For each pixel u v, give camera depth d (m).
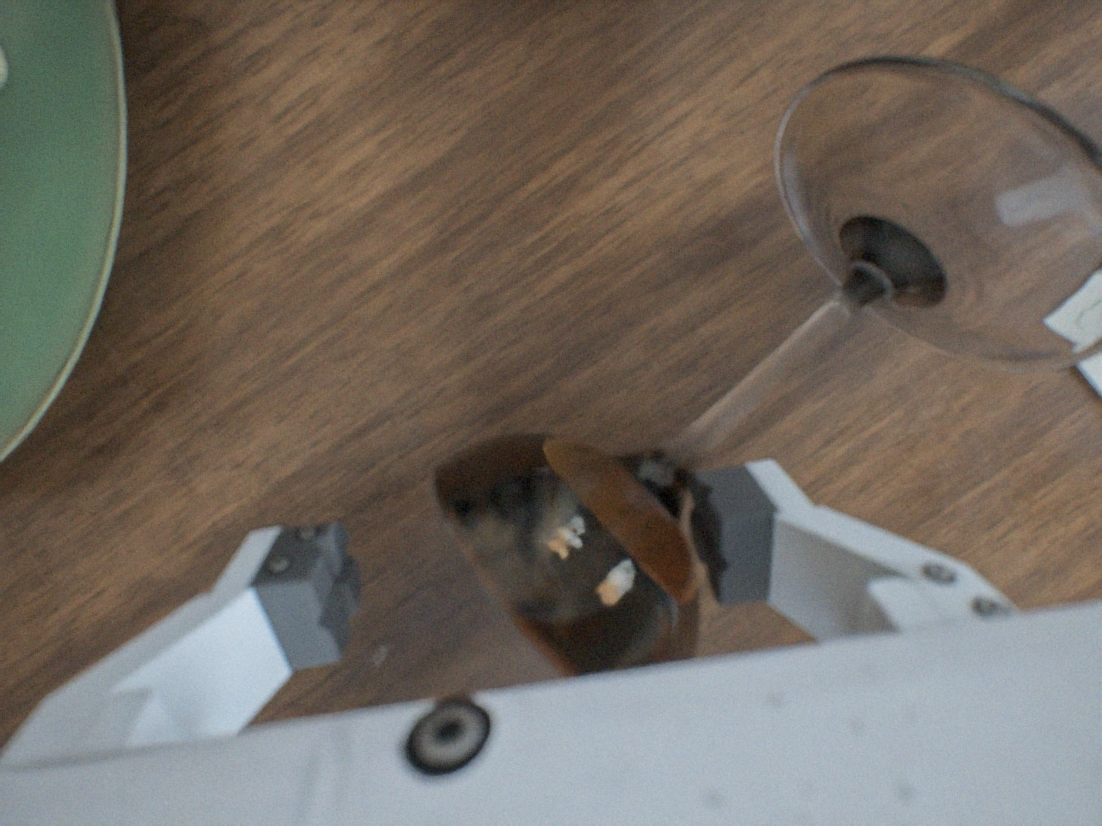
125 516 0.141
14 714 0.143
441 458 0.142
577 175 0.139
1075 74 0.140
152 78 0.137
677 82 0.139
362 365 0.141
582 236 0.140
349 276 0.140
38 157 0.119
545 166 0.139
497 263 0.140
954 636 0.053
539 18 0.138
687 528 0.144
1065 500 0.145
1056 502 0.145
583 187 0.140
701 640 0.145
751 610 0.145
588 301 0.141
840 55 0.139
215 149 0.138
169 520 0.142
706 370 0.142
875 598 0.067
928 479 0.144
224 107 0.137
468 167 0.139
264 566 0.087
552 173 0.139
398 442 0.142
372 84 0.138
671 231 0.140
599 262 0.140
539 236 0.140
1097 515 0.145
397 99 0.138
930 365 0.143
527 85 0.138
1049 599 0.146
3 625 0.142
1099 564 0.146
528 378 0.141
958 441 0.144
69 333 0.119
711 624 0.145
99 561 0.142
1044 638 0.052
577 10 0.138
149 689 0.067
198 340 0.140
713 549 0.095
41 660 0.143
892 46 0.139
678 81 0.139
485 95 0.138
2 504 0.141
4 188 0.119
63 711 0.065
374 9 0.137
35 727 0.064
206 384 0.140
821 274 0.141
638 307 0.141
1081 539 0.146
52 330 0.119
